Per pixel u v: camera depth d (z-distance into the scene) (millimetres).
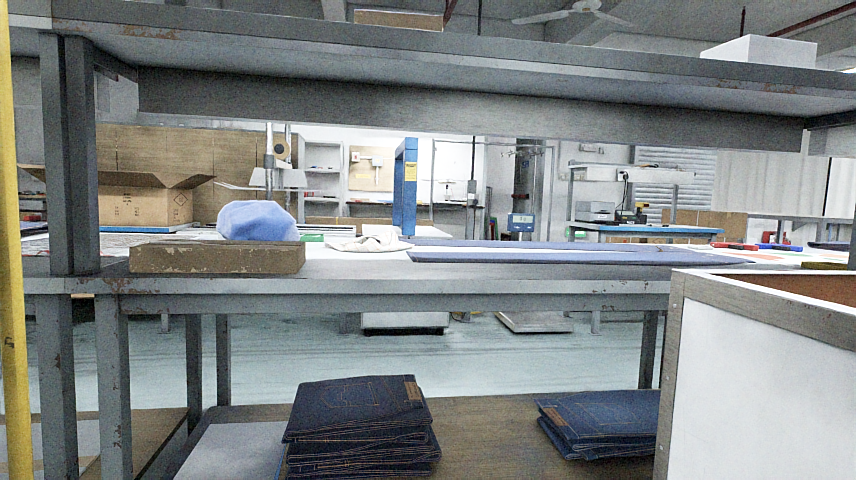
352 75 962
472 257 1199
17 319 637
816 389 562
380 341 2858
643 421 1324
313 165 5967
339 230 3069
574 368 2521
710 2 5433
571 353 2766
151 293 810
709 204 6943
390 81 1002
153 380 2166
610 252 1448
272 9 5683
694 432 762
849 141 1256
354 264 1041
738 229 4368
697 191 6885
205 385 2132
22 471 656
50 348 819
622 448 1250
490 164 9077
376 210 6168
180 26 772
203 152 3581
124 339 859
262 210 1189
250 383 2172
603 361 2648
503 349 2793
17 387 643
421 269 1006
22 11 731
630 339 3092
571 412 1365
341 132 5981
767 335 631
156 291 810
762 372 637
